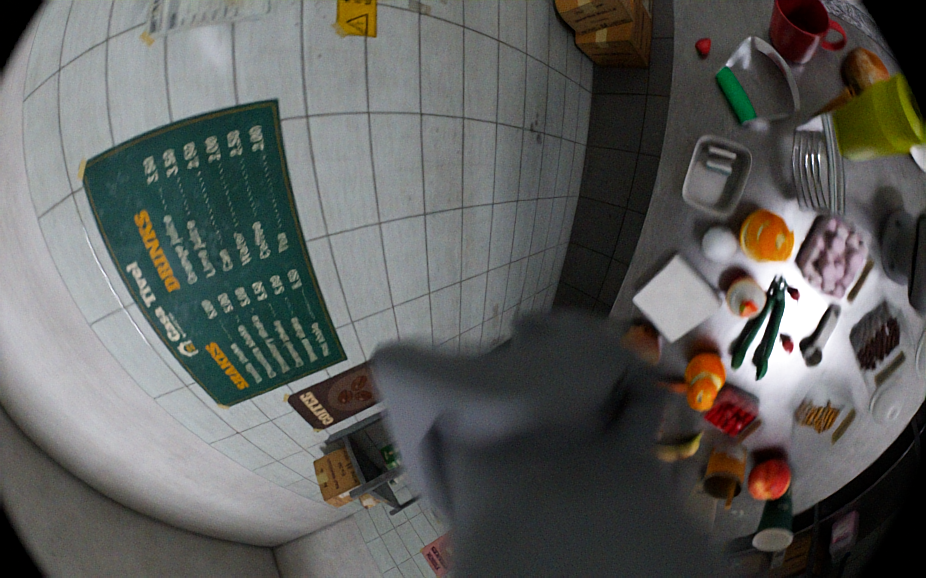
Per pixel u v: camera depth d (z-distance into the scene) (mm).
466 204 770
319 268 571
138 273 267
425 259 775
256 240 439
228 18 169
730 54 108
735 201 189
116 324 243
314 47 310
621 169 944
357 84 408
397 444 89
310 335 633
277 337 567
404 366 74
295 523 1052
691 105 201
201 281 382
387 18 346
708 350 290
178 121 221
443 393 55
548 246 1230
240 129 314
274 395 628
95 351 199
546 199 1030
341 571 1026
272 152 379
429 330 949
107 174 150
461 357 76
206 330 424
